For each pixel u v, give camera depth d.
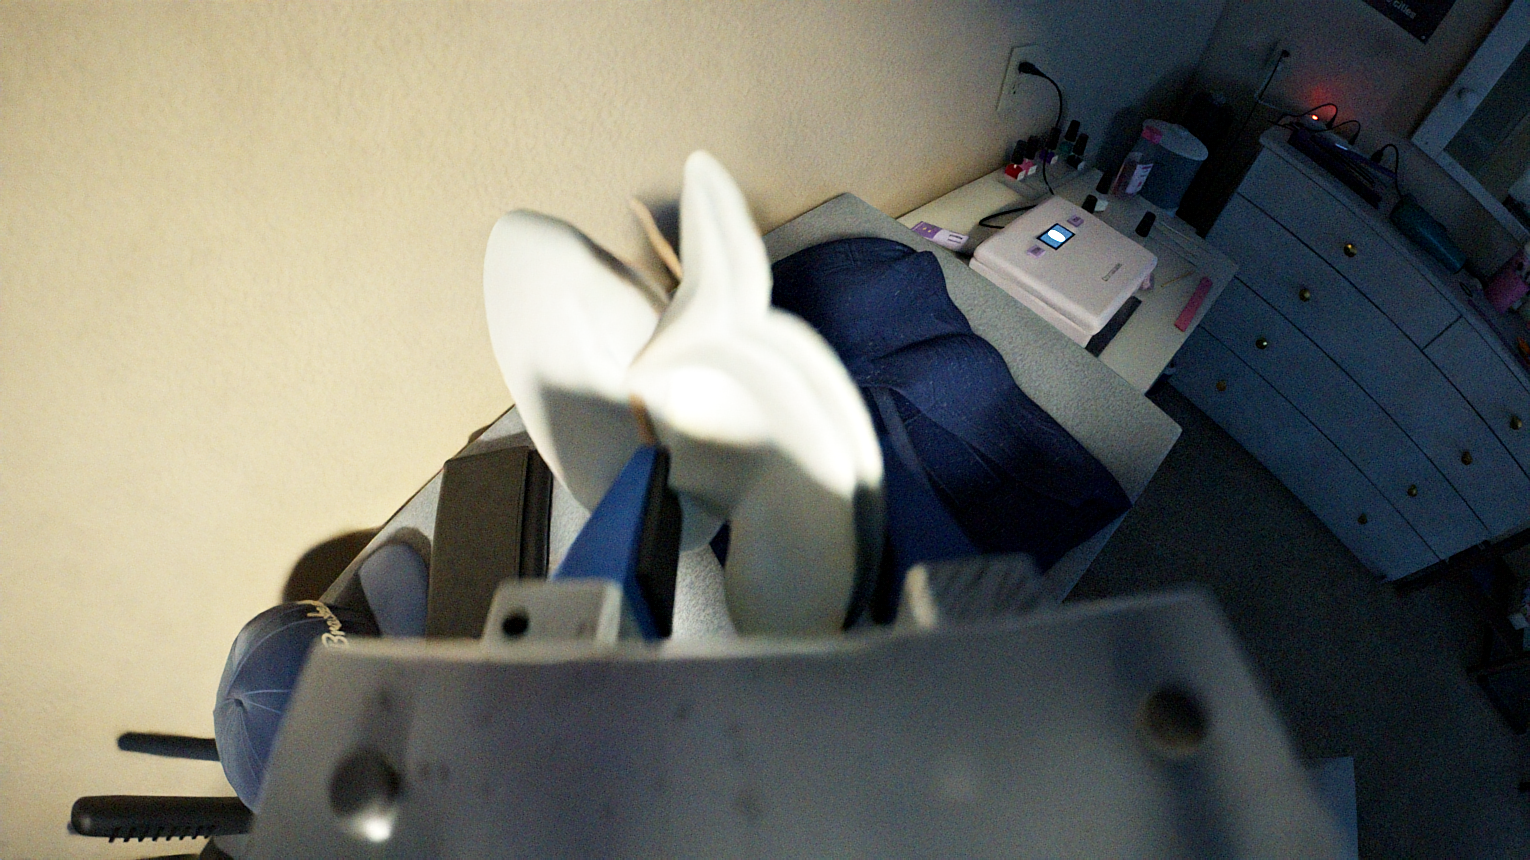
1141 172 0.801
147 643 0.146
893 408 0.436
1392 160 0.973
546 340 0.084
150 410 0.120
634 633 0.058
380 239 0.229
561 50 0.246
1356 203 0.854
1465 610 1.487
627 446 0.091
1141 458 0.466
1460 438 0.967
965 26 0.526
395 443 0.334
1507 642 1.173
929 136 0.663
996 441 0.430
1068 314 0.582
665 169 0.404
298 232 0.172
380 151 0.191
